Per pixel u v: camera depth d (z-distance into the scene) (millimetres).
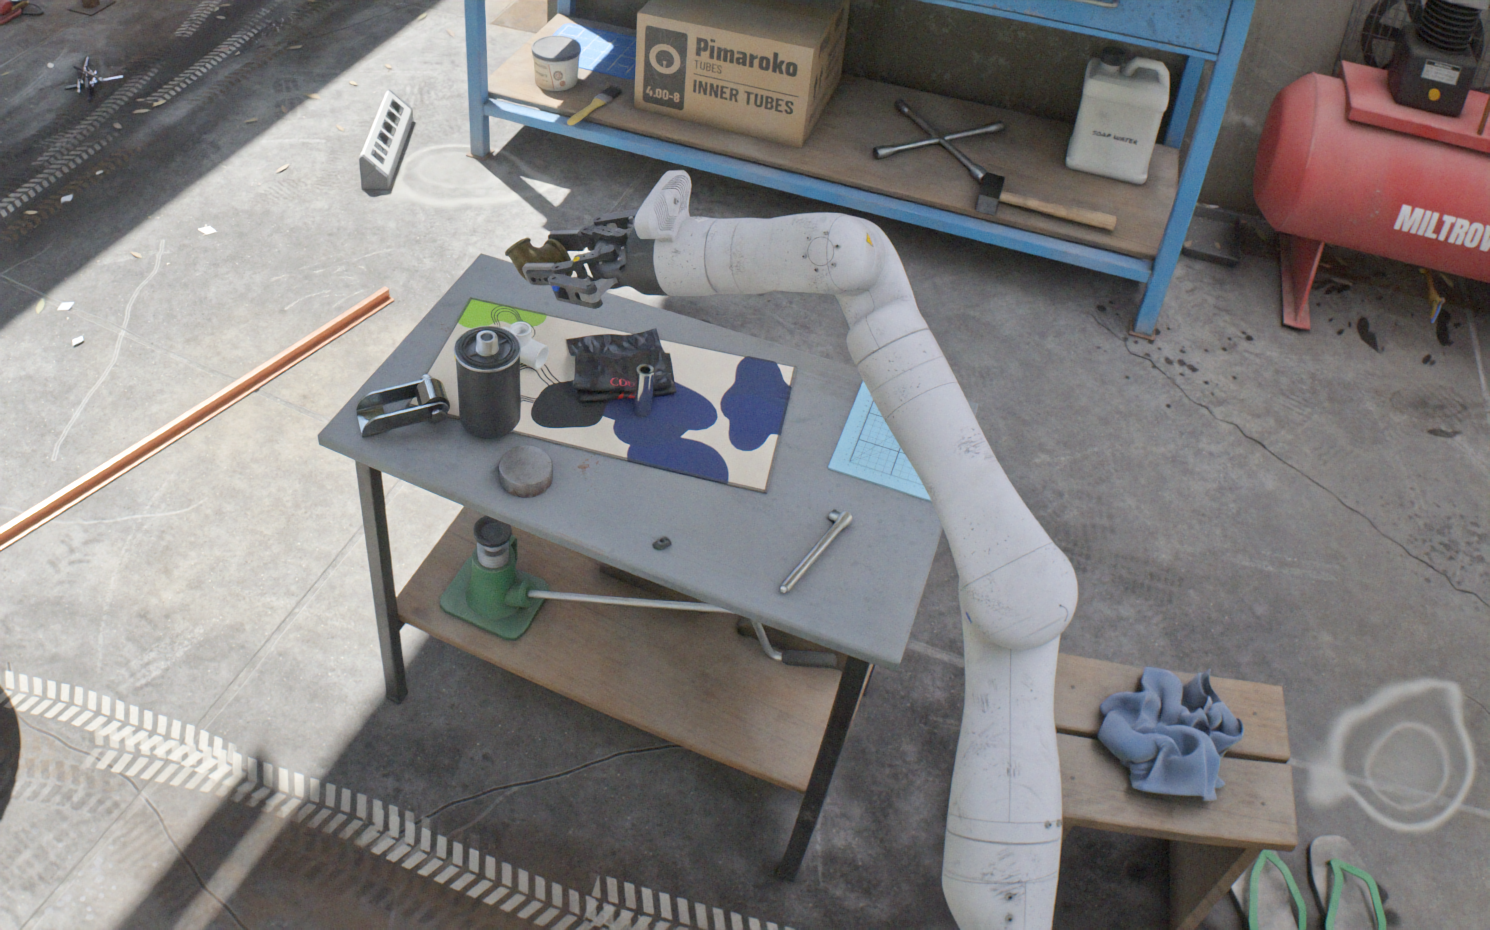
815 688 1515
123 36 3812
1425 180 2032
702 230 1088
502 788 1617
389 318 2554
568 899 1463
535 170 3022
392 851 1538
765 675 1541
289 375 2413
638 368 1421
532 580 1702
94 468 2205
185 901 1478
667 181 1112
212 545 2037
